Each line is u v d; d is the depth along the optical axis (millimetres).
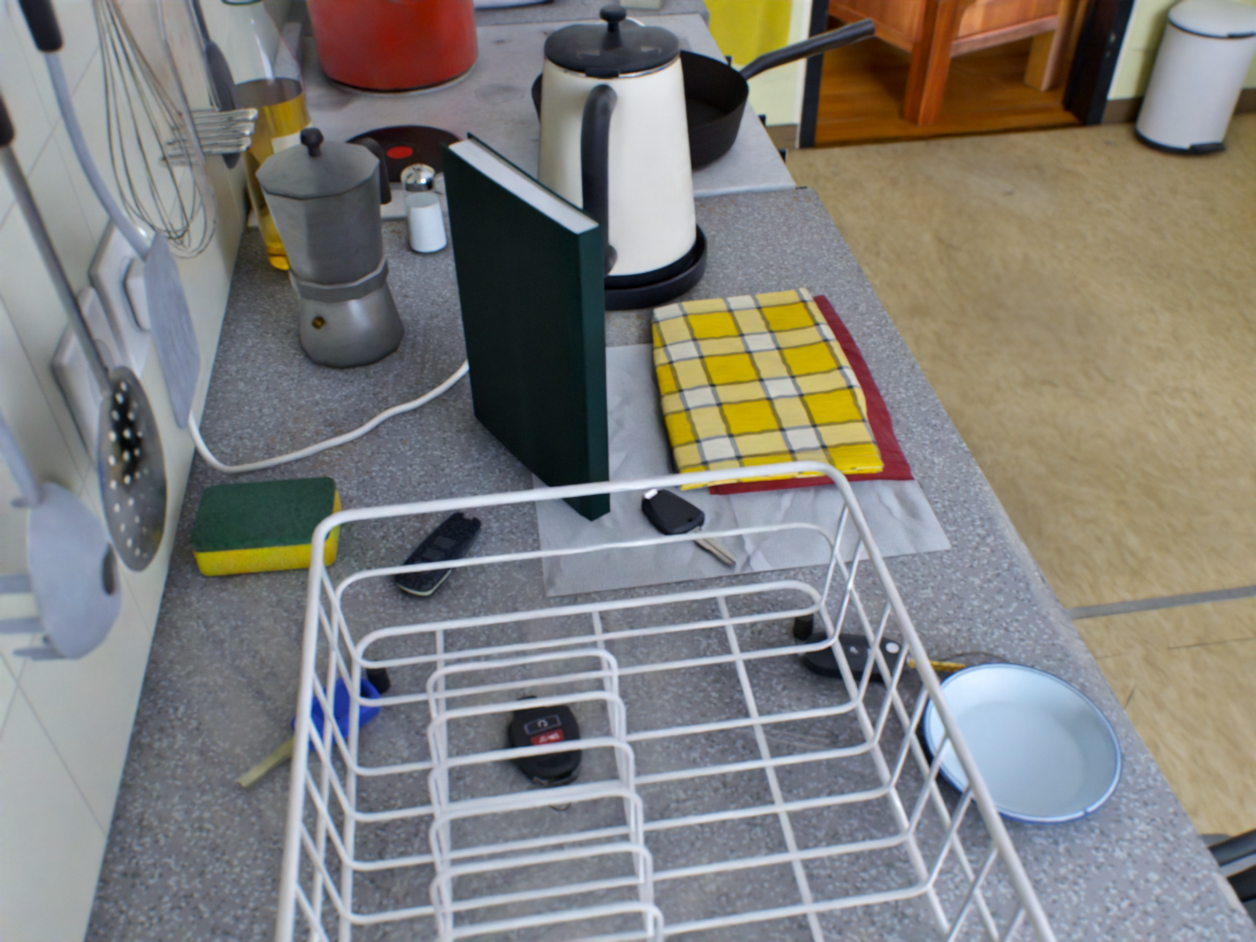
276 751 679
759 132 1347
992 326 2665
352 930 603
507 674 733
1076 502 2200
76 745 615
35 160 647
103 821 642
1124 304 2732
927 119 3504
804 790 666
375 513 668
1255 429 2367
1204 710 1825
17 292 602
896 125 3512
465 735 697
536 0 1679
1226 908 610
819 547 818
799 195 1230
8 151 459
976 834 644
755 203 1217
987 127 3495
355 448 908
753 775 674
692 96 1391
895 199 3146
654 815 654
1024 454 2310
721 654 744
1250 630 1952
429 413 942
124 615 709
